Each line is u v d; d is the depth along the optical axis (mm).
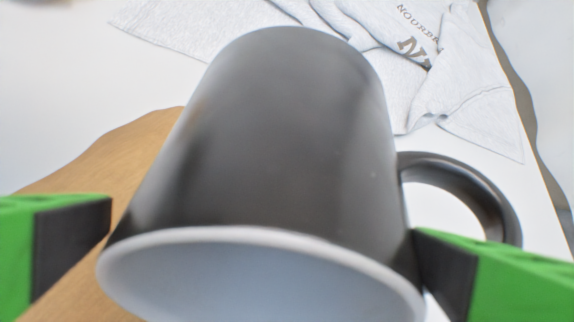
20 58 301
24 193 196
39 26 323
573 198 403
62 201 75
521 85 1004
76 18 339
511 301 61
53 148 270
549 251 361
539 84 490
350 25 410
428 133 399
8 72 291
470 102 441
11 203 67
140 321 165
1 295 59
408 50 435
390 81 422
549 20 475
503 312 62
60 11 338
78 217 79
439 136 402
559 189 1476
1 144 261
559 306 51
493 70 500
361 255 73
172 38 358
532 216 380
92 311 154
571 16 447
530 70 501
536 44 490
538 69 491
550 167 425
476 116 436
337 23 412
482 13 824
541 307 54
